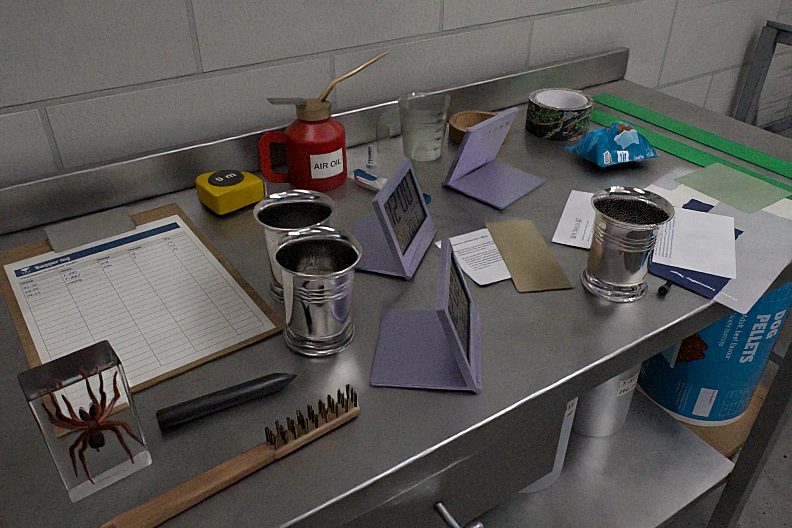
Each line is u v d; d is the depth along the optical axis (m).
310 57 0.963
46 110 0.806
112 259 0.767
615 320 0.685
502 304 0.707
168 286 0.723
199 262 0.763
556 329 0.673
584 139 0.986
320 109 0.867
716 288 0.732
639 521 1.236
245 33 0.894
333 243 0.641
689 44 1.439
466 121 1.100
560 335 0.665
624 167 0.986
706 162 0.998
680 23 1.388
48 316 0.679
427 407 0.583
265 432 0.528
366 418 0.571
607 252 0.688
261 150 0.878
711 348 1.531
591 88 1.272
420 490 0.588
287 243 0.625
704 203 0.892
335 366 0.625
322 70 0.984
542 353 0.642
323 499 0.503
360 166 0.982
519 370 0.622
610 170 0.977
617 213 0.727
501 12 1.115
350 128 1.019
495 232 0.825
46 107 0.804
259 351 0.643
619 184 0.939
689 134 1.086
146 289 0.719
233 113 0.940
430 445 0.547
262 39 0.911
